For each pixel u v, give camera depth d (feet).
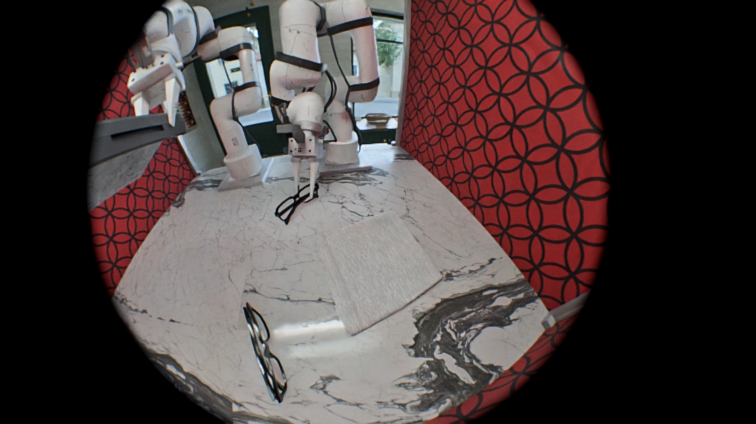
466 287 0.719
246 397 0.322
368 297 0.721
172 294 0.625
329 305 0.718
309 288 0.791
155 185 1.153
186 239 0.998
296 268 0.888
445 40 0.980
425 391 0.361
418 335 0.569
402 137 2.215
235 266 0.867
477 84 0.866
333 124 1.593
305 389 0.395
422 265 0.831
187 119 4.609
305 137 1.146
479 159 1.027
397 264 0.864
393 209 1.274
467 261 0.849
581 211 0.354
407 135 2.066
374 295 0.728
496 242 0.921
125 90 0.644
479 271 0.779
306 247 1.011
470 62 0.849
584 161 0.326
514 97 0.633
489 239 0.953
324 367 0.479
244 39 0.952
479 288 0.696
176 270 0.766
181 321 0.517
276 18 4.028
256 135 6.701
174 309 0.557
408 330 0.595
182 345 0.418
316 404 0.346
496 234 0.927
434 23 1.000
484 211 1.036
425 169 1.774
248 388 0.357
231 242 1.018
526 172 0.668
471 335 0.512
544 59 0.372
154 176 1.144
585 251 0.313
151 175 1.102
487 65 0.729
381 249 0.956
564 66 0.290
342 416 0.308
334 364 0.491
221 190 1.529
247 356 0.475
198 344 0.453
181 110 4.218
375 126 6.546
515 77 0.579
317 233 1.105
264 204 1.362
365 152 2.166
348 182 1.599
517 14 0.372
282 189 1.539
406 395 0.362
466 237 0.997
